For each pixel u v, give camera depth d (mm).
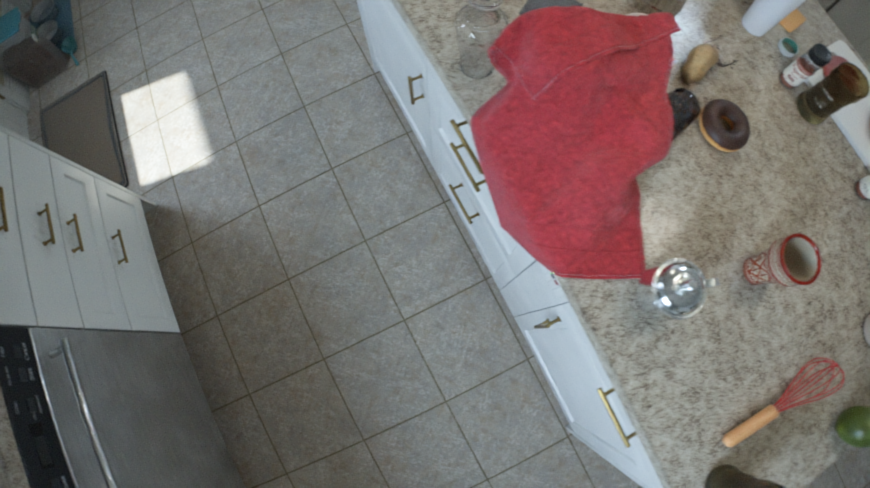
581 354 851
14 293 765
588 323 633
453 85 715
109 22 1849
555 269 652
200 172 1656
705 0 768
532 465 1423
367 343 1516
